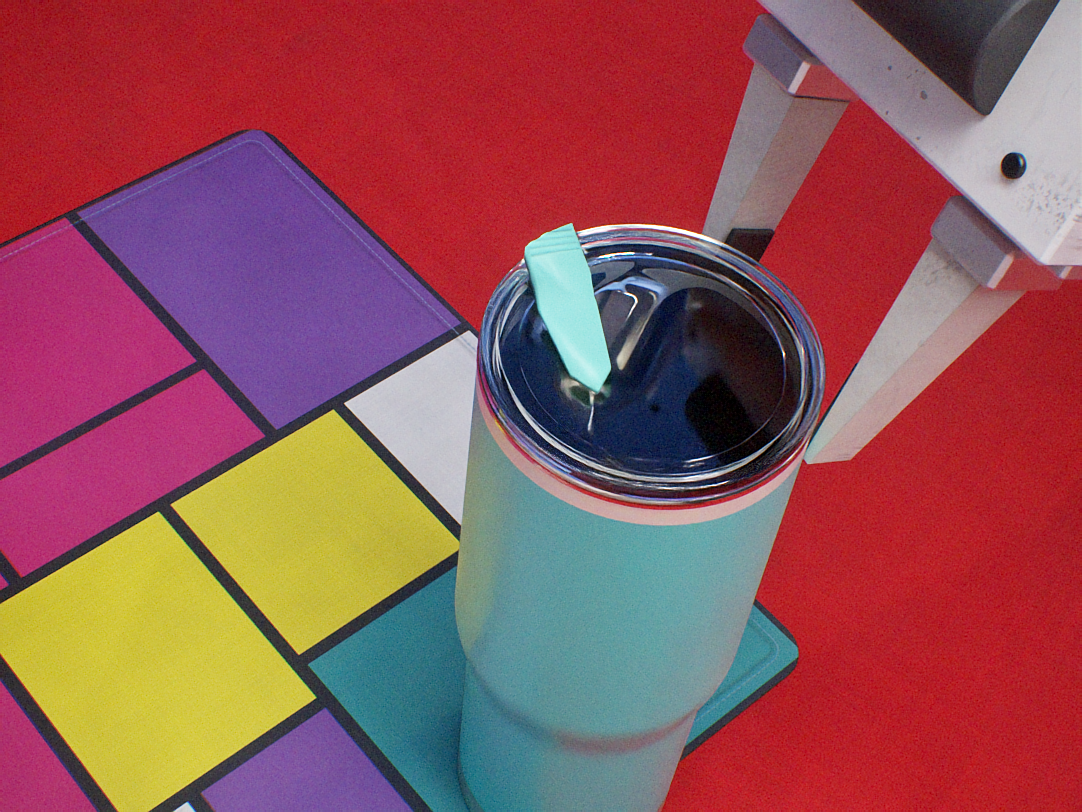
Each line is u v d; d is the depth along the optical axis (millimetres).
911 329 432
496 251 797
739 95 882
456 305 774
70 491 691
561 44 894
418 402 736
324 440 719
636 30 907
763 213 487
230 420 721
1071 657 686
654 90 878
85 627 653
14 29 862
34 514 683
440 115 852
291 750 629
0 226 778
